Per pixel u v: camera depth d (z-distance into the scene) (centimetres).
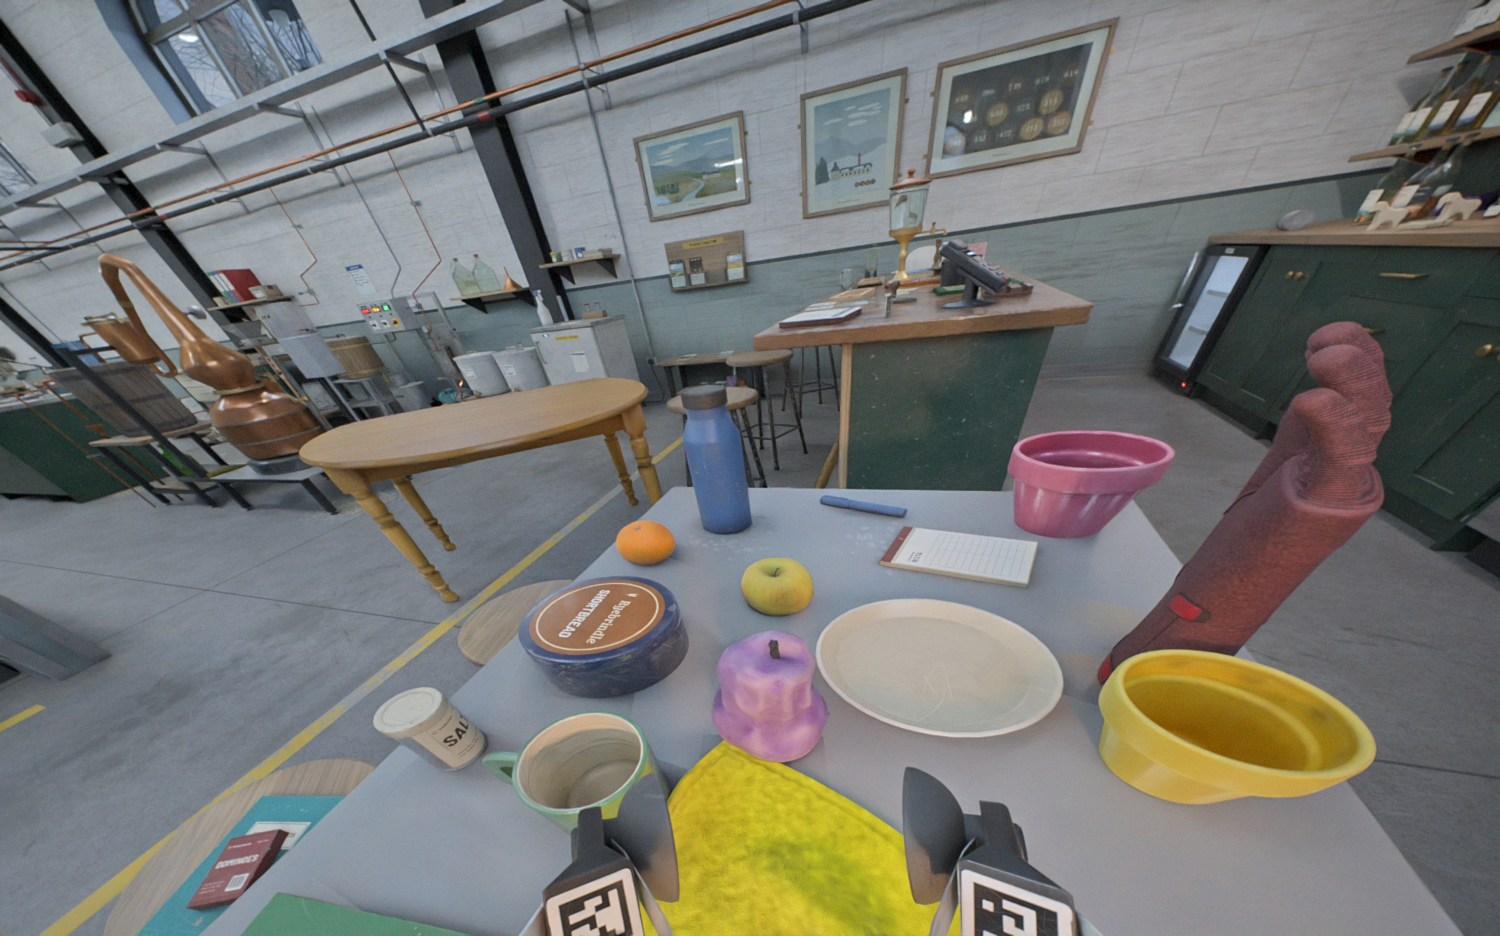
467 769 40.2
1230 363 243.2
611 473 291.4
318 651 169.2
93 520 344.3
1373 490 23.8
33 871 108.9
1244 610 29.4
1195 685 31.8
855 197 303.2
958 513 66.9
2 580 265.9
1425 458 145.1
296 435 280.6
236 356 259.1
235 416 263.7
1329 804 29.8
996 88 254.3
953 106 263.3
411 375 487.2
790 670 32.2
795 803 33.8
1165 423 250.0
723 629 51.7
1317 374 23.3
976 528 62.9
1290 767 27.3
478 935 29.5
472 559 215.7
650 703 43.9
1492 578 129.5
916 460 133.6
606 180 334.1
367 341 450.6
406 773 40.6
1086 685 39.6
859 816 32.5
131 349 266.8
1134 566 52.1
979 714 38.1
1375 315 167.7
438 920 30.5
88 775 132.1
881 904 27.9
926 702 39.8
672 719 42.0
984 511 66.4
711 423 58.3
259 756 130.2
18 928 98.2
